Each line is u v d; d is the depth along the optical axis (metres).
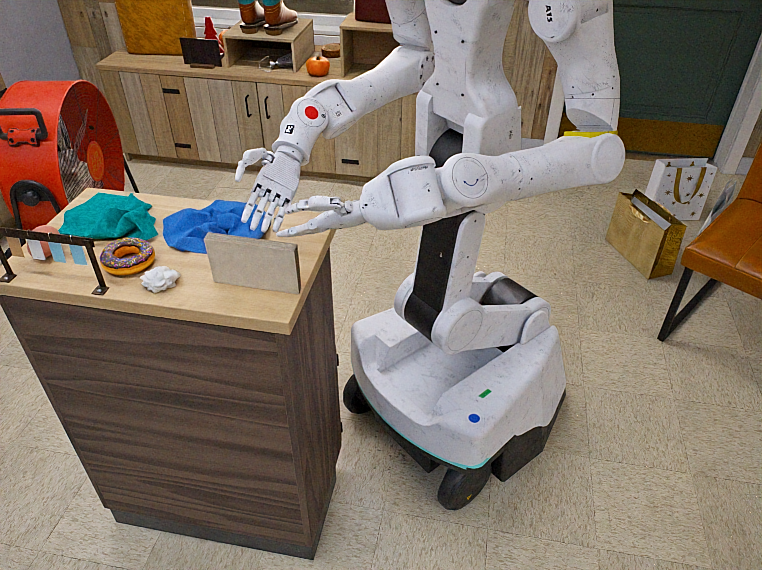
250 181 3.304
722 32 3.103
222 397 1.296
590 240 2.889
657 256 2.601
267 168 1.186
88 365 1.316
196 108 3.162
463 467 1.660
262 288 1.191
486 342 1.714
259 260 1.144
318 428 1.530
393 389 1.753
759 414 2.095
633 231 2.689
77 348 1.286
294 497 1.490
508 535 1.755
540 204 3.134
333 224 1.002
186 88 3.102
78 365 1.322
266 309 1.147
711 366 2.267
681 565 1.690
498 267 2.726
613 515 1.804
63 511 1.808
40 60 3.445
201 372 1.257
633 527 1.775
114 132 2.839
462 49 1.178
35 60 3.408
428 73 1.456
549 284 2.634
